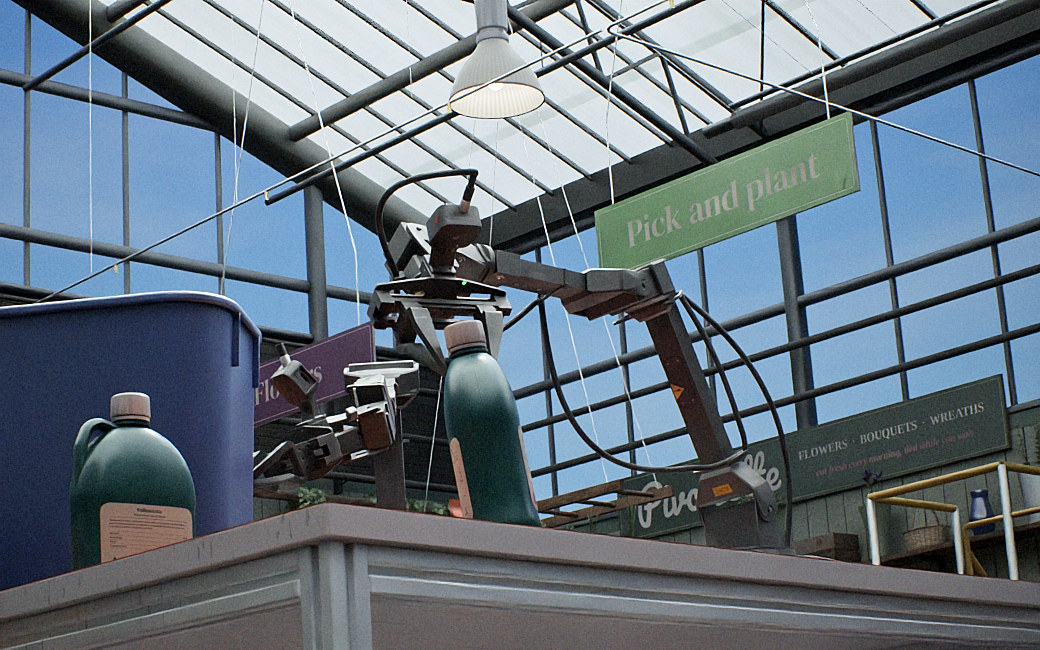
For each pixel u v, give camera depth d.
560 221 14.631
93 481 2.106
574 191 14.471
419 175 2.227
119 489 2.111
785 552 2.513
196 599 1.742
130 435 2.144
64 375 2.364
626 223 8.432
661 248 8.271
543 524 11.337
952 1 12.072
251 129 14.292
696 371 2.556
